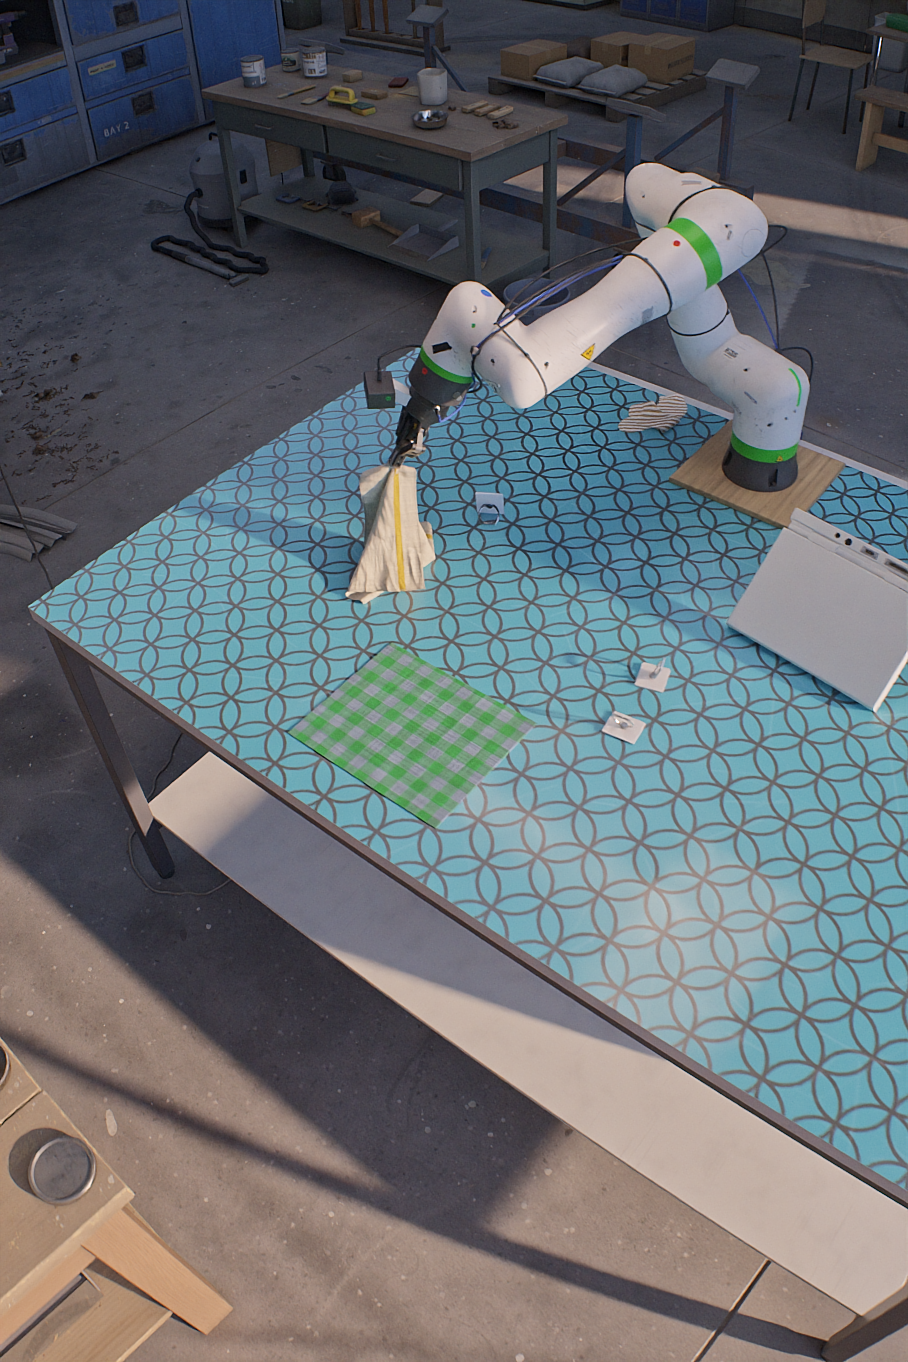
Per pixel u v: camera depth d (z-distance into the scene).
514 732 1.662
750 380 1.937
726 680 1.727
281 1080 2.190
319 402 4.051
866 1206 1.740
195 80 6.317
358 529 2.032
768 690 1.709
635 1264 1.899
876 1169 1.164
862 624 1.684
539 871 1.484
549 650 1.788
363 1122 2.122
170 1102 2.155
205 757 2.527
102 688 3.018
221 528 2.051
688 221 1.594
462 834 1.533
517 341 1.568
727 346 1.986
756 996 1.335
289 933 2.445
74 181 6.036
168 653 1.812
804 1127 1.208
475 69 7.308
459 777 1.603
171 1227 1.965
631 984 1.356
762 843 1.502
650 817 1.542
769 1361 1.752
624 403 2.317
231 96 4.446
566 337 1.566
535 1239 1.942
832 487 2.087
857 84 7.055
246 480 2.160
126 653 1.816
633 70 6.423
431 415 1.740
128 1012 2.305
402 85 4.390
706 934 1.403
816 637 1.717
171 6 5.892
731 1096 1.299
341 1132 2.107
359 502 2.092
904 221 5.226
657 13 8.255
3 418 4.097
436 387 1.686
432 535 2.011
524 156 4.042
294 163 5.157
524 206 4.803
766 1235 1.718
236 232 5.074
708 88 6.896
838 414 3.904
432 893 1.476
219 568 1.966
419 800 1.575
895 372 4.122
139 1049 2.241
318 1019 2.290
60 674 3.064
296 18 8.408
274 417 3.989
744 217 1.590
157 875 2.565
